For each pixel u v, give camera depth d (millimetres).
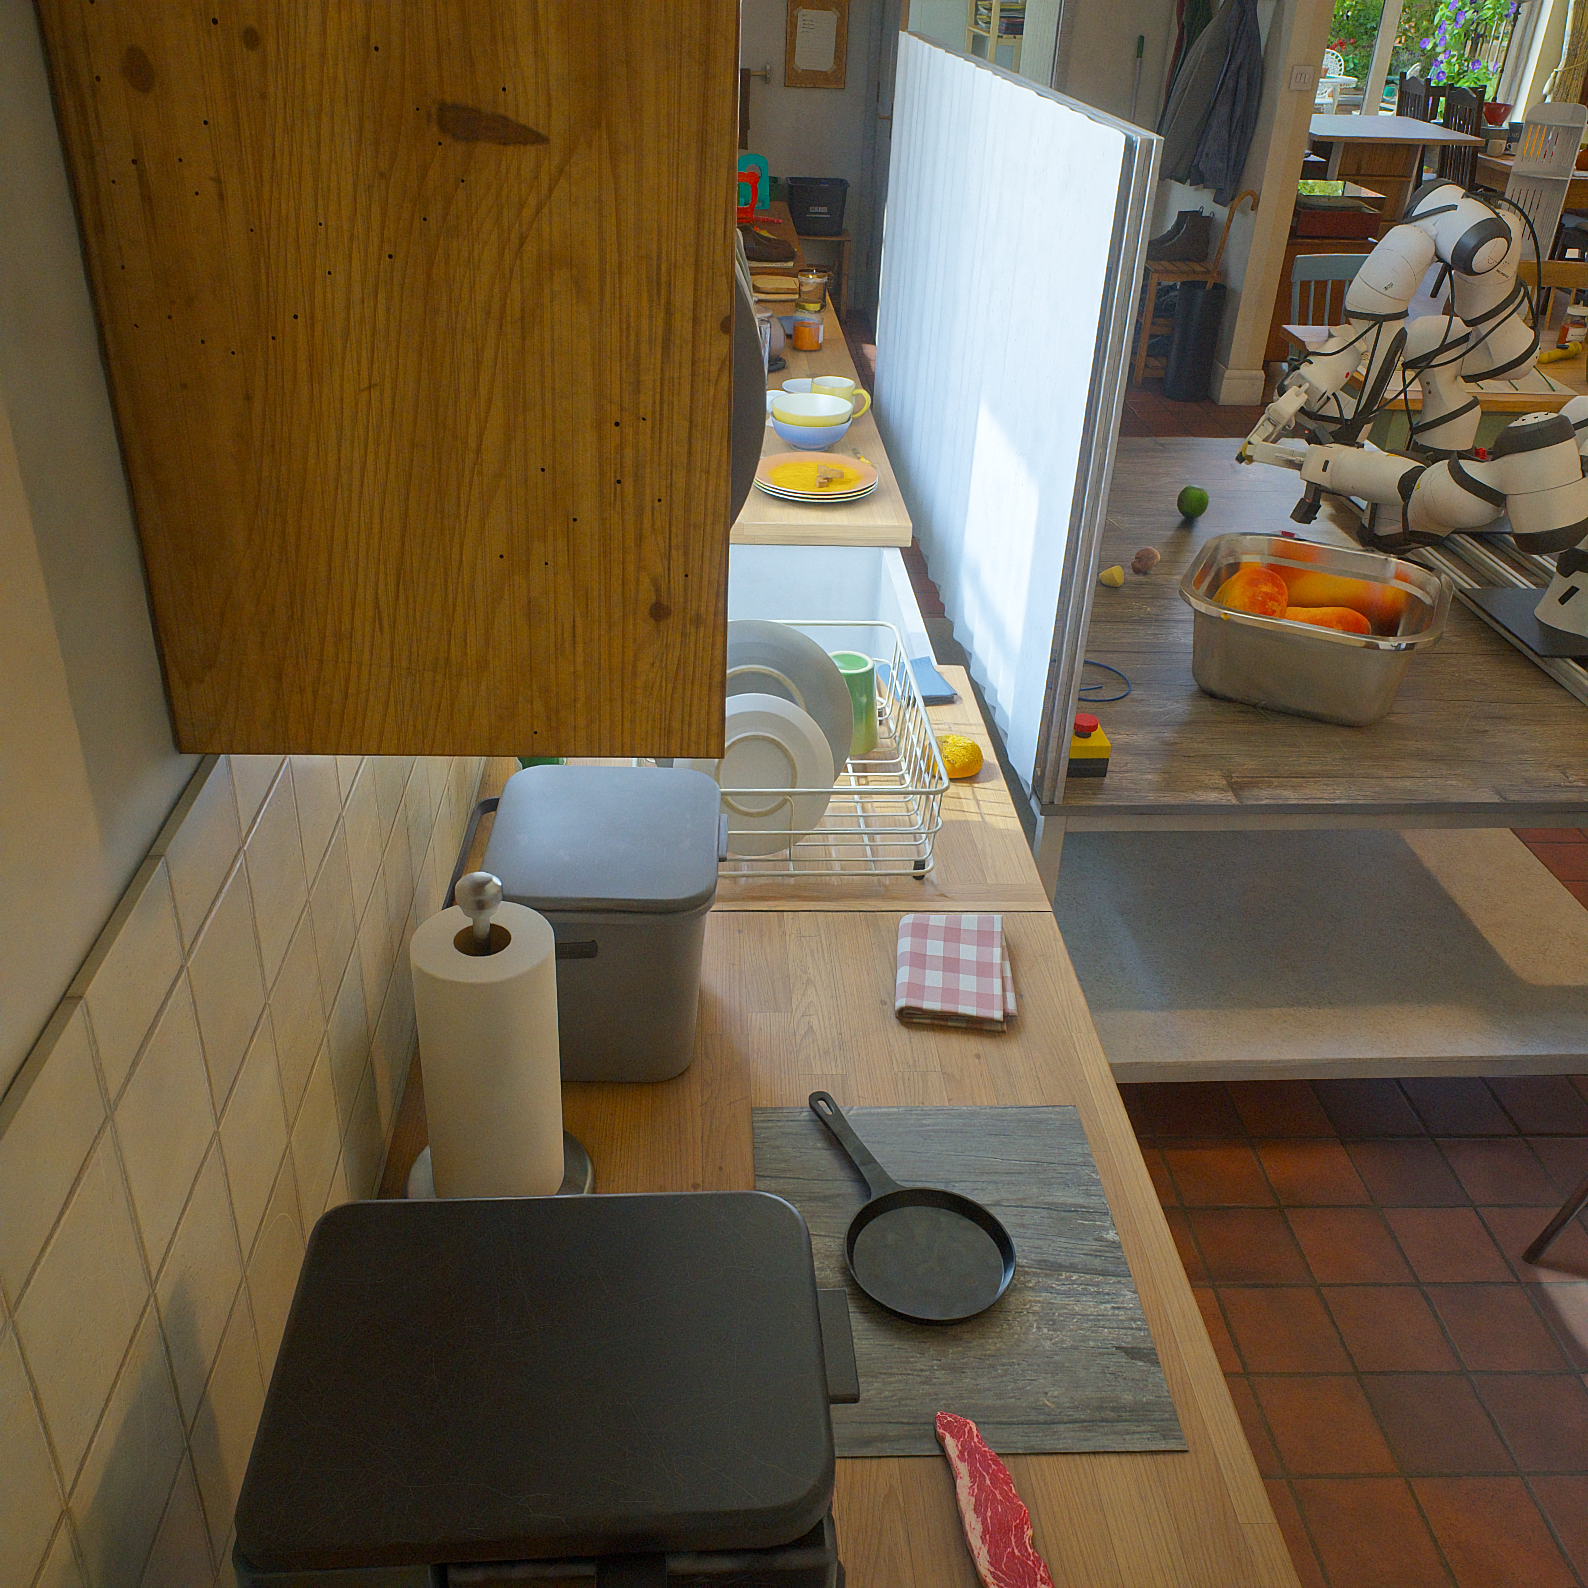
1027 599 2136
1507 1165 2554
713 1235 721
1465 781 2238
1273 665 2360
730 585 2568
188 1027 716
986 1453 978
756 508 2567
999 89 2321
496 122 591
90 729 619
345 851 1041
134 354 627
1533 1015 2542
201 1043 735
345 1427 624
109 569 638
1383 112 13949
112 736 642
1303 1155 2553
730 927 1494
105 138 587
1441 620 2320
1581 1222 2448
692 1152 1219
